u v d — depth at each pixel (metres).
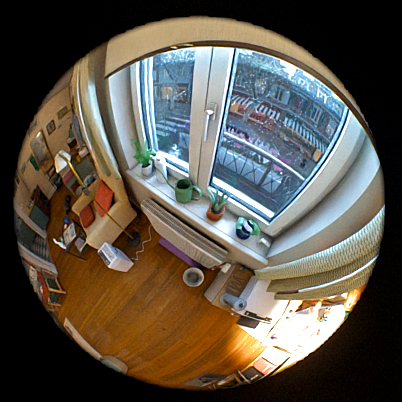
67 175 1.499
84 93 0.225
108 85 0.331
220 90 0.317
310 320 0.396
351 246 0.099
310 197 0.384
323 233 0.292
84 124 0.420
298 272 0.288
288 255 0.514
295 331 0.376
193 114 0.459
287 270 0.347
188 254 1.320
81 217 1.102
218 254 0.856
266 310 0.584
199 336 0.910
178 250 1.457
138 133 0.767
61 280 0.810
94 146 0.600
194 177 0.778
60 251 1.117
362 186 0.098
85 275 1.094
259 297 0.652
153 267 1.395
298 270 0.289
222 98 0.341
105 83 0.320
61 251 1.128
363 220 0.108
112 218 1.023
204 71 0.271
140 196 1.325
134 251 1.470
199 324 1.024
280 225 0.607
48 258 0.875
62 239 0.843
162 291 1.241
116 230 1.251
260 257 0.673
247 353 0.640
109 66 0.185
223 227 0.768
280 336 0.402
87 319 0.620
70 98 0.774
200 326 1.007
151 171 0.930
